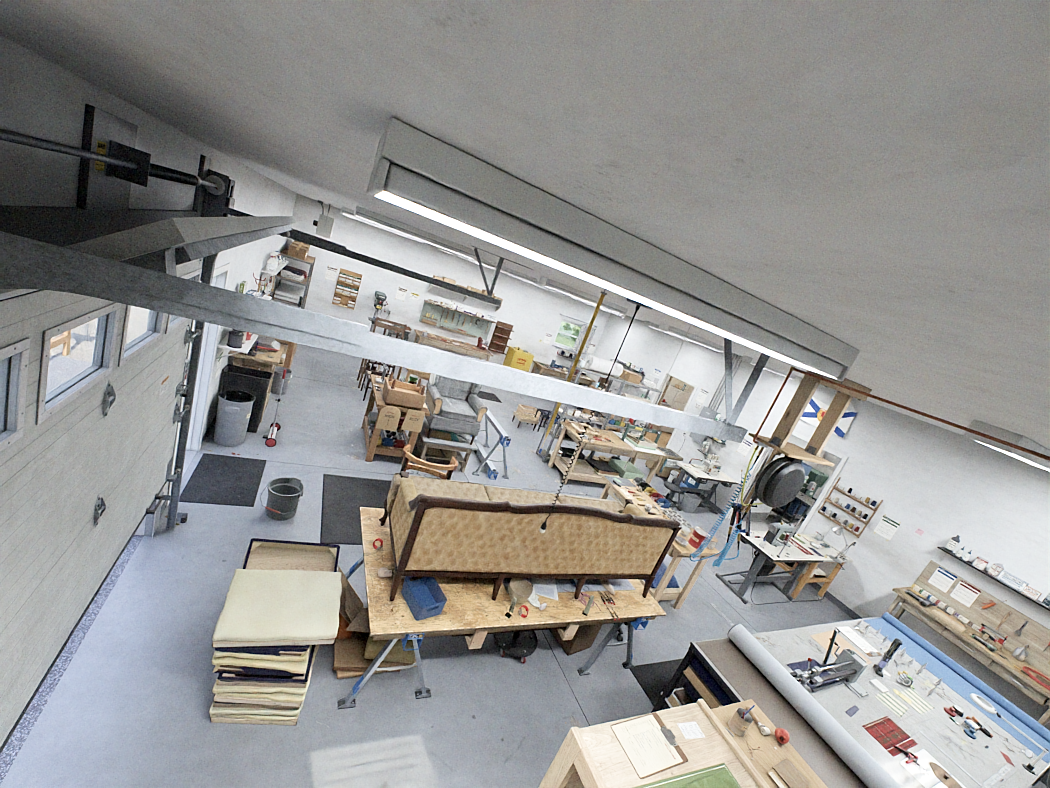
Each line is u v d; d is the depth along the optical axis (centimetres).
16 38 95.9
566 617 304.3
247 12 36.2
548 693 322.5
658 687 363.4
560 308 1178.7
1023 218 24.4
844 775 234.2
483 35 26.8
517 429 876.0
